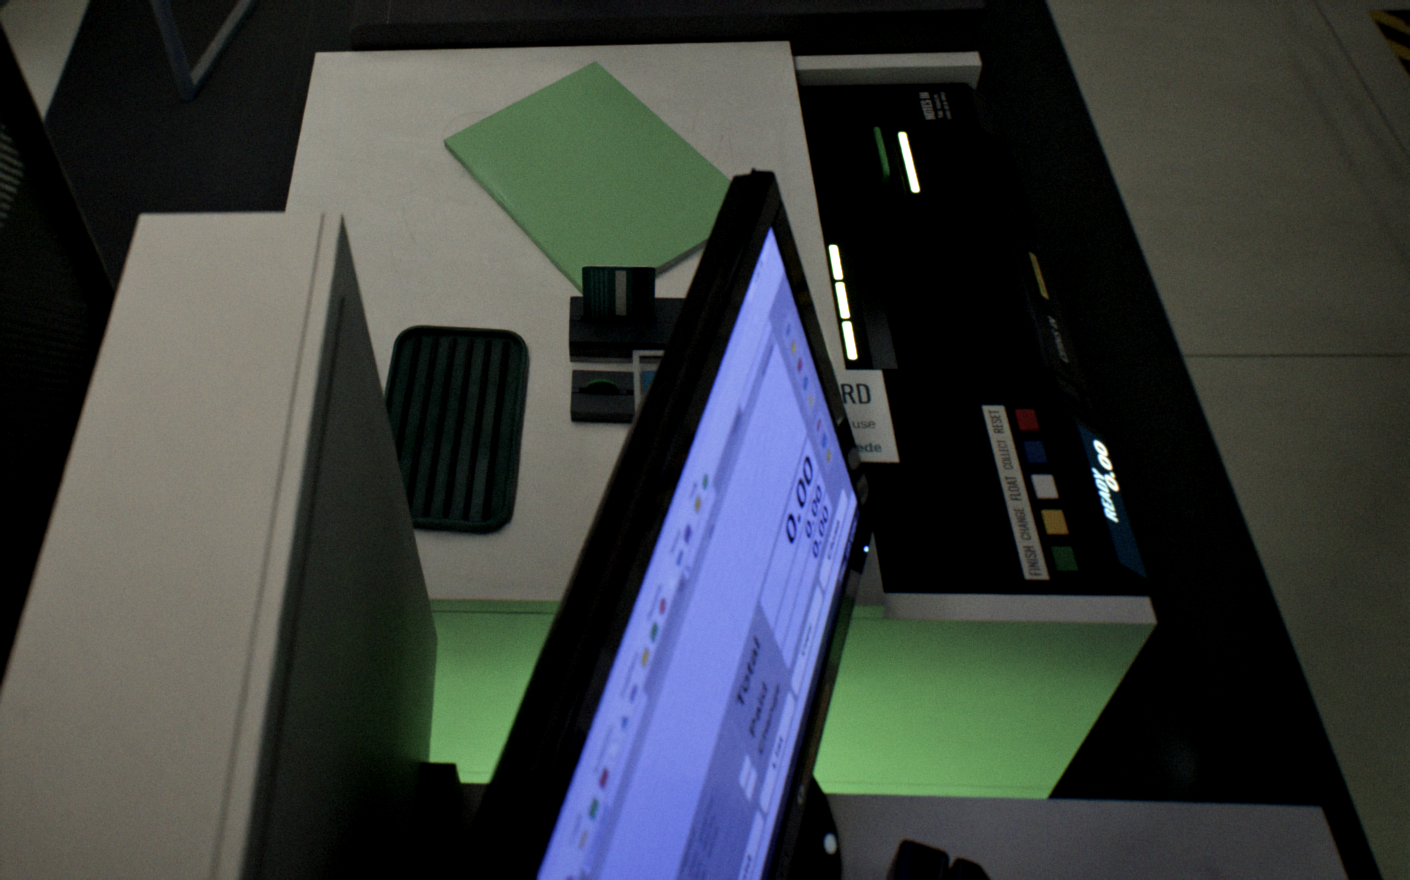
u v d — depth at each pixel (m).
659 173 1.175
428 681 0.817
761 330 0.675
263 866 0.415
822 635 0.768
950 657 0.951
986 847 0.767
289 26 2.866
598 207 1.153
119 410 0.512
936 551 0.960
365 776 0.591
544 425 1.019
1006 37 2.662
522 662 0.996
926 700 1.004
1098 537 0.958
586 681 0.511
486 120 1.238
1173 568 1.887
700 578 0.610
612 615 0.529
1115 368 2.119
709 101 1.246
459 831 0.787
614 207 1.152
